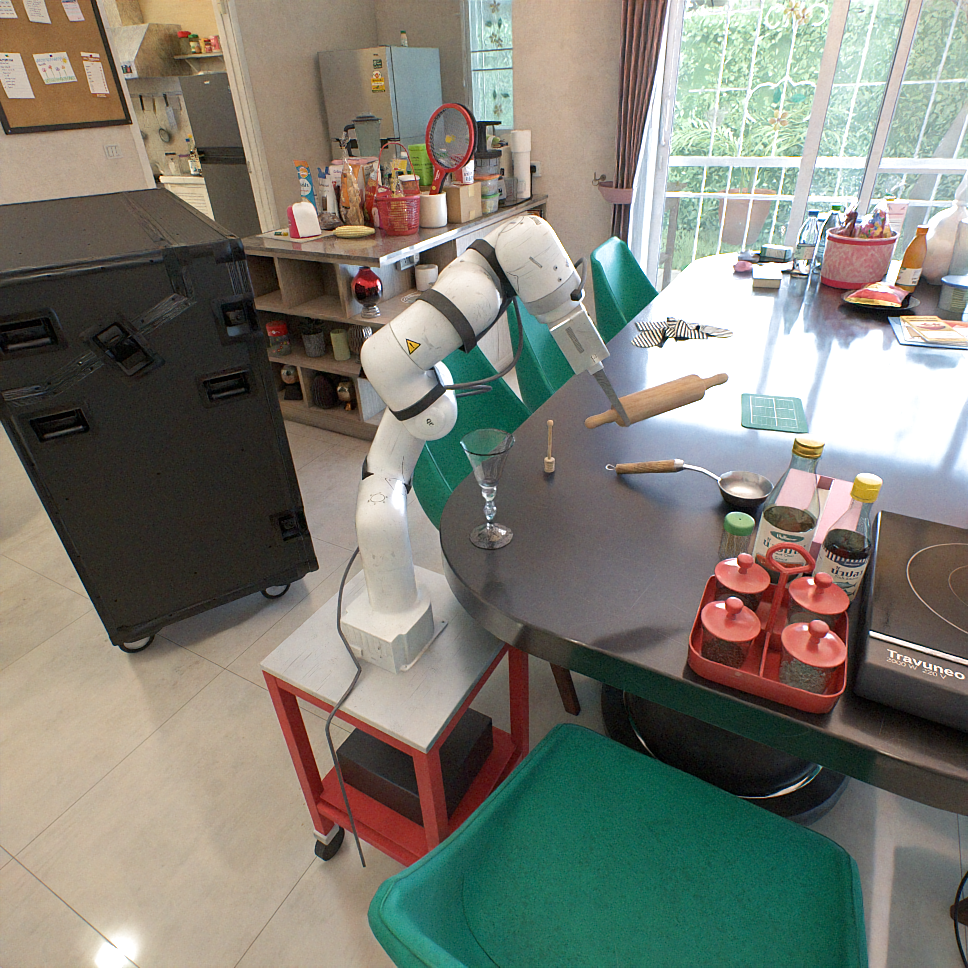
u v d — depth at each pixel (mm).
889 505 1102
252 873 1350
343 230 2708
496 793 927
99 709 1732
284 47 4356
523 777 977
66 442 1447
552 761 1034
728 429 1360
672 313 2031
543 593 952
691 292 2215
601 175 3336
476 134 2622
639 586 956
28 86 3116
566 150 3364
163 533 1665
